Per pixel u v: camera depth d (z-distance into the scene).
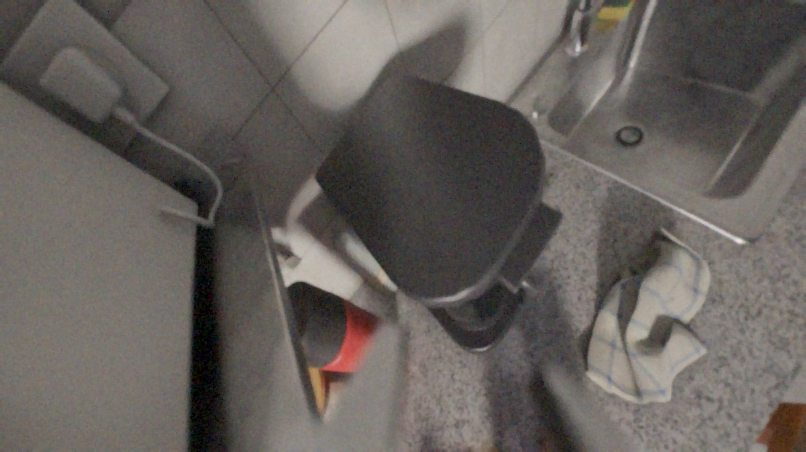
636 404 0.306
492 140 0.191
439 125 0.227
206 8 0.216
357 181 0.252
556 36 0.613
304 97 0.310
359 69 0.338
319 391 0.395
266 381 0.133
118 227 0.165
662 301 0.305
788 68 0.429
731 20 0.465
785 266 0.285
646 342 0.306
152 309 0.151
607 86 0.671
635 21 0.584
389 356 0.058
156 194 0.219
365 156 0.263
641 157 0.561
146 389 0.123
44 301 0.107
